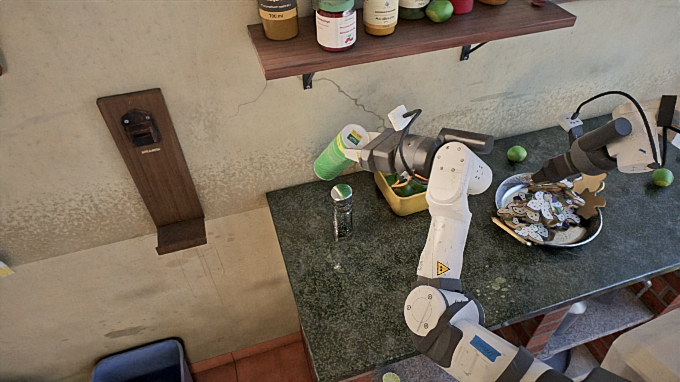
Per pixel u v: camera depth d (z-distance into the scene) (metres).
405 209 1.135
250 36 0.882
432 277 0.731
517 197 1.104
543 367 0.583
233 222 1.282
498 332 1.327
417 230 1.125
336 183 1.257
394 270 1.038
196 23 0.875
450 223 0.743
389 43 0.835
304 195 1.224
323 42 0.803
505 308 0.961
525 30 0.888
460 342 0.651
